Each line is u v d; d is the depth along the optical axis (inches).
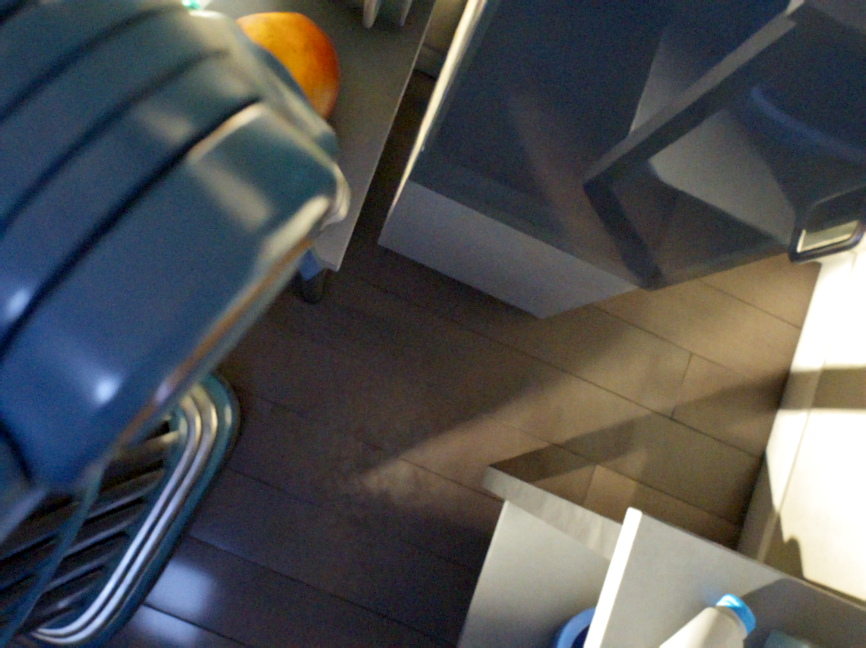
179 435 57.69
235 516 67.14
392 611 68.30
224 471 67.25
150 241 6.23
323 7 36.27
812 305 74.60
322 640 67.41
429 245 62.63
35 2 6.27
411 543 68.86
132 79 6.44
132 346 6.21
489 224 50.38
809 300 74.98
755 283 74.39
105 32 6.50
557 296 61.19
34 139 6.07
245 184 6.65
